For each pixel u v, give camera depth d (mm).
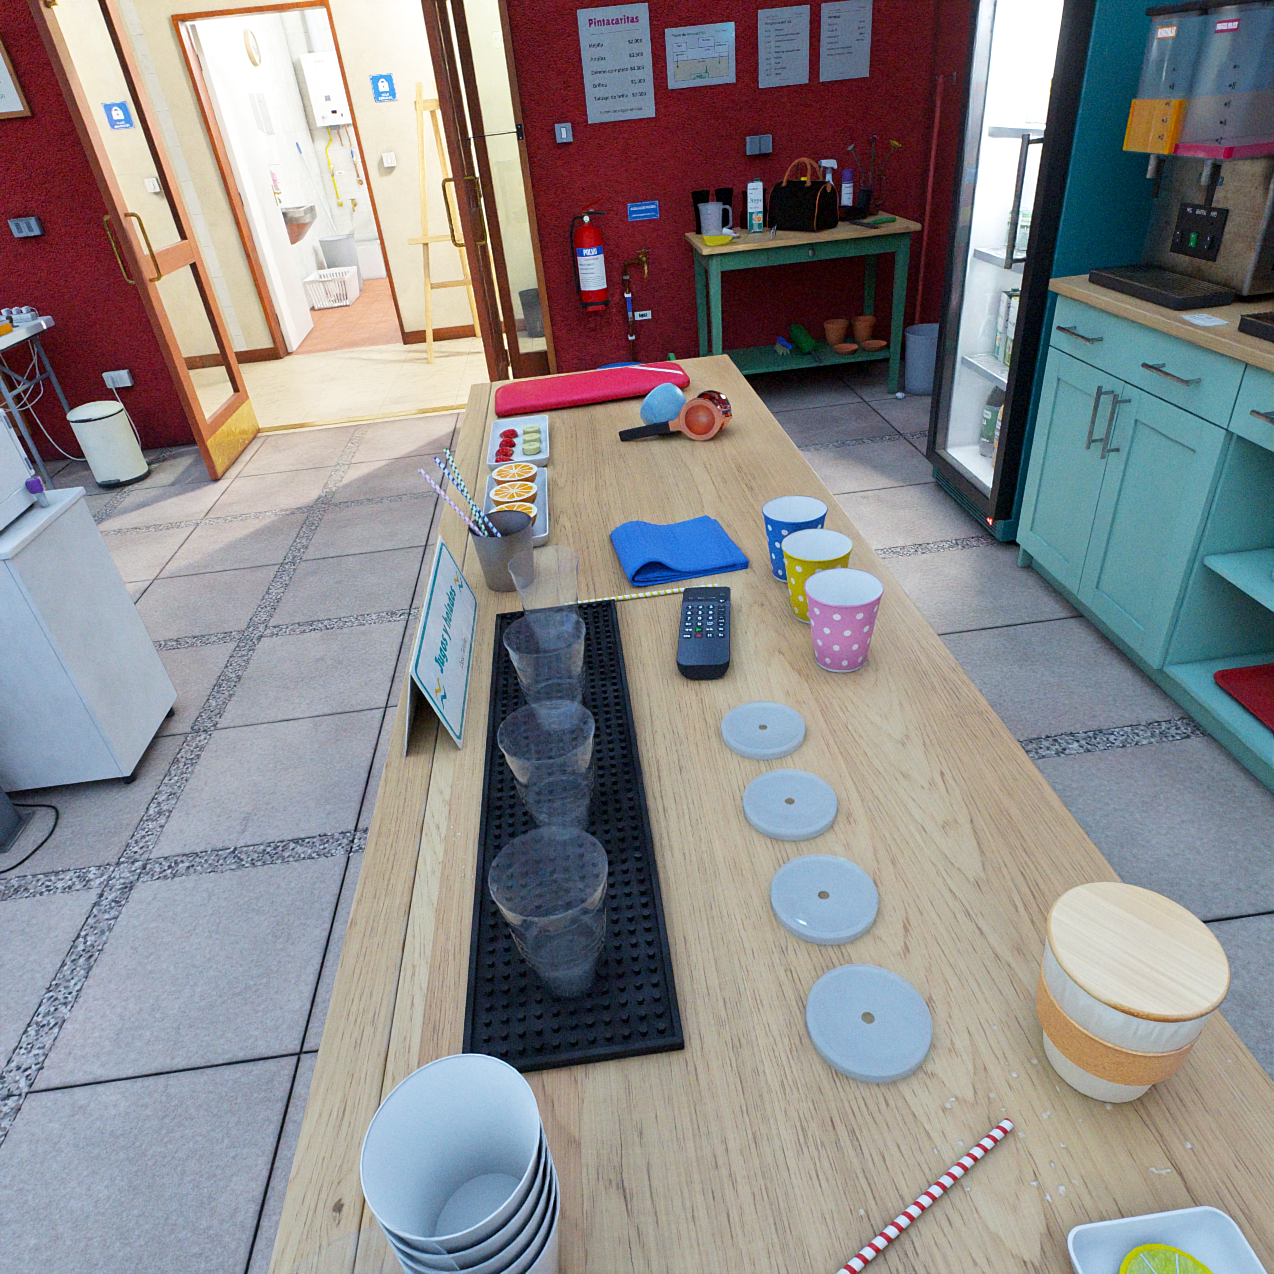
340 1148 536
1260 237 1891
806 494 1302
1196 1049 540
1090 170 2316
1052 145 2273
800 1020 581
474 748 858
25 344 4405
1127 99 2233
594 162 4221
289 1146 1435
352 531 3555
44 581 2005
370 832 771
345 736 2376
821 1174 498
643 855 713
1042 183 2335
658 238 4435
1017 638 2484
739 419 1616
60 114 3905
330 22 5280
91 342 4431
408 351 6161
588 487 1402
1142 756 2031
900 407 4233
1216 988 455
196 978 1739
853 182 4385
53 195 4070
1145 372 2050
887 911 649
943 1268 454
